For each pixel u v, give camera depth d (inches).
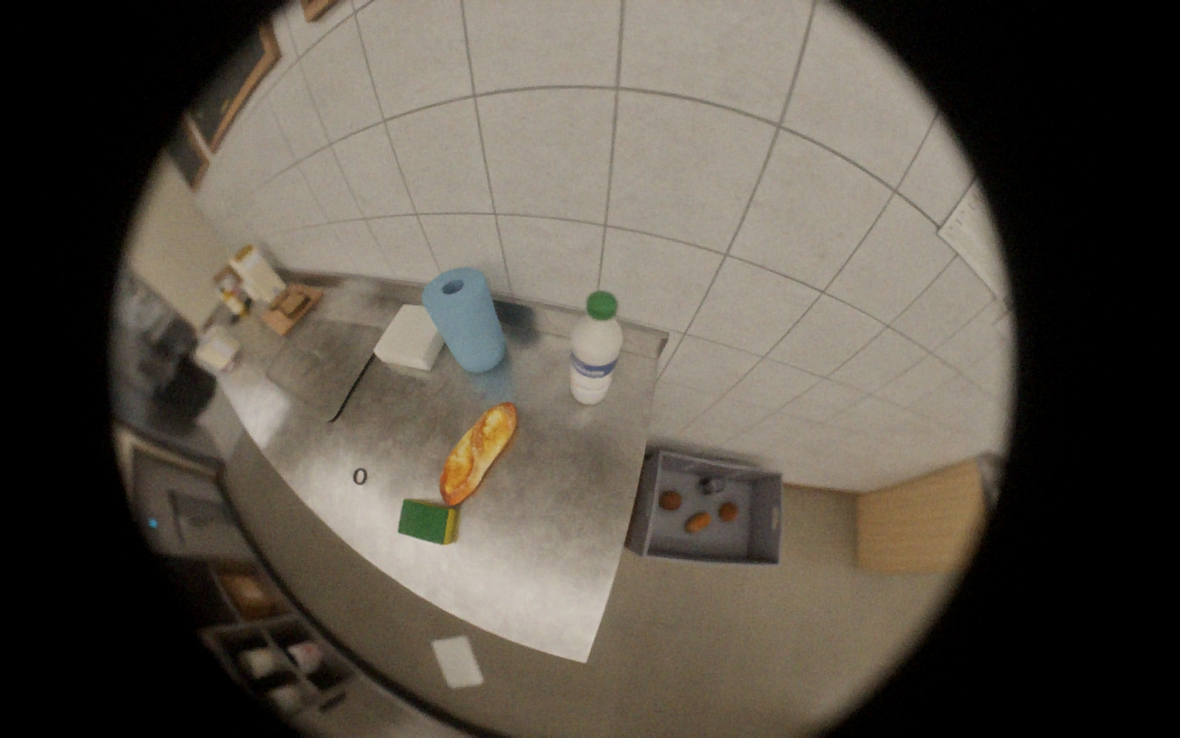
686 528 34.55
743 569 35.53
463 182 14.04
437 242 19.25
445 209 16.21
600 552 13.94
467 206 15.63
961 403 8.67
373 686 18.04
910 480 23.99
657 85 7.12
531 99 9.01
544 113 9.55
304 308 27.55
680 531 34.91
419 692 21.79
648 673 25.94
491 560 13.61
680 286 16.13
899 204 5.26
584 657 9.91
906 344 10.06
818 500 40.54
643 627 31.66
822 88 4.01
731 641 27.21
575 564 13.54
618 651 29.22
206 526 20.15
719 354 19.99
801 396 20.02
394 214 17.49
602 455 17.66
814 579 30.43
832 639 20.38
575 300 20.60
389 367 22.12
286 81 6.39
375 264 24.12
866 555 27.45
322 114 9.53
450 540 14.05
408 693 21.07
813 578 30.64
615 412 19.51
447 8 4.86
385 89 8.60
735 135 7.67
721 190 10.14
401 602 32.89
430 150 12.27
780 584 31.95
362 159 13.10
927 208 4.19
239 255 21.76
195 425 40.48
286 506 39.89
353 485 15.72
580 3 4.63
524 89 8.65
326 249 24.06
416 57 7.07
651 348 21.18
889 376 12.87
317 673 16.16
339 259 25.17
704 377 23.23
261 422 18.01
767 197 9.29
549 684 25.55
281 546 33.80
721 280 14.50
